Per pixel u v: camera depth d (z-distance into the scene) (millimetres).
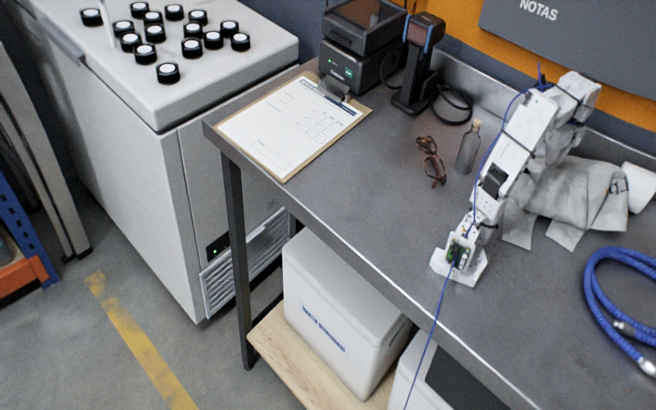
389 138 965
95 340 1581
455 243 665
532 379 613
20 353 1533
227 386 1517
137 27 1310
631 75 841
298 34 1482
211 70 1185
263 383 1536
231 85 1218
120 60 1175
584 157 962
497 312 683
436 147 924
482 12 986
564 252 784
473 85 1082
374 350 1129
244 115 963
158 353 1571
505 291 712
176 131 1133
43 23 1301
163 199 1261
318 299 1232
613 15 824
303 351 1403
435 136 987
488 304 692
